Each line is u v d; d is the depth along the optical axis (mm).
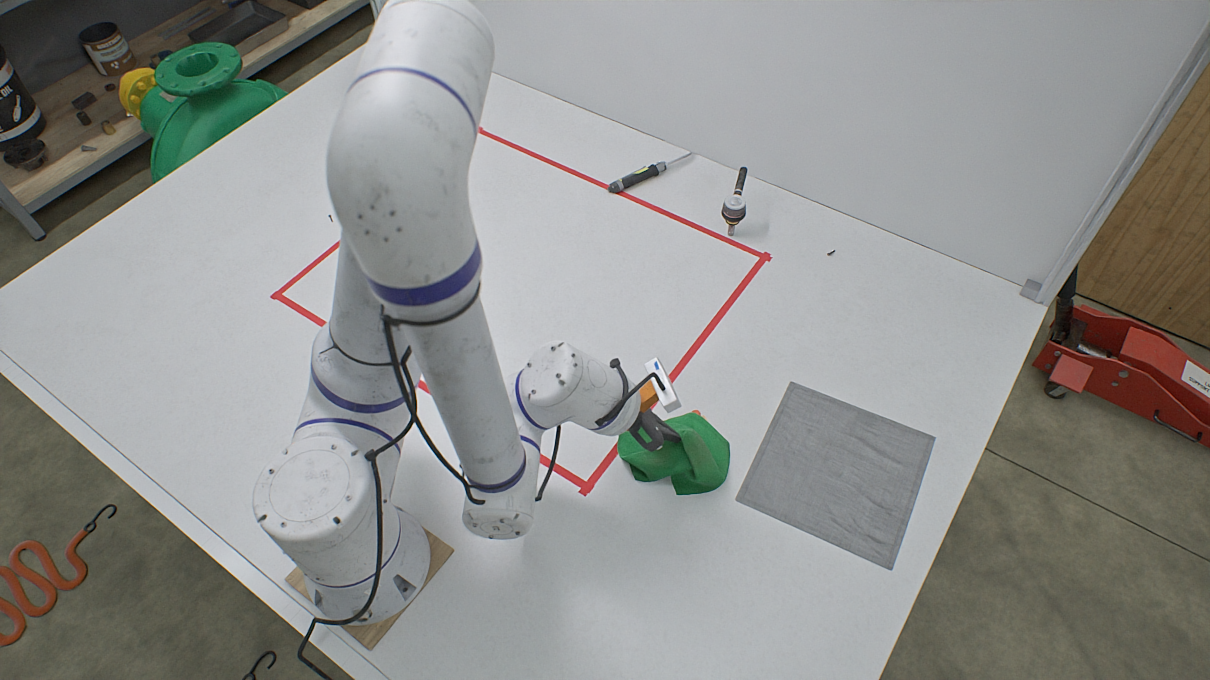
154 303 1621
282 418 1436
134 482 1367
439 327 751
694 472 1279
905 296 1565
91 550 2086
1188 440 2180
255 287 1639
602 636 1177
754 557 1245
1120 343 2285
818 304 1560
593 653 1162
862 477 1323
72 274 1681
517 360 1499
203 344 1549
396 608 1188
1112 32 1165
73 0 3111
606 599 1211
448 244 665
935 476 1321
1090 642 1857
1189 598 1911
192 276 1665
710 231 1695
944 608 1920
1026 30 1235
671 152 1861
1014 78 1298
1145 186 2144
